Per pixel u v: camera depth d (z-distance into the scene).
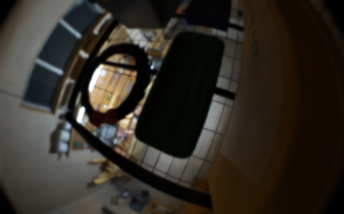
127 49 0.454
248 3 0.296
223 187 0.169
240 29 0.428
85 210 1.393
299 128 0.061
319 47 0.056
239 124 0.233
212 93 0.288
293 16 0.076
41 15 0.376
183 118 0.301
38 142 0.802
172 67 0.343
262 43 0.176
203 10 0.364
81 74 0.554
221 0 0.362
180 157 0.274
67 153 1.199
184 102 0.313
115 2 0.313
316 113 0.055
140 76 0.397
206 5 0.368
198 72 0.323
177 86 0.324
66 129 1.173
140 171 0.389
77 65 1.220
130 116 2.272
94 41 1.202
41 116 0.845
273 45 0.126
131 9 0.363
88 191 1.909
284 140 0.074
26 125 0.613
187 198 0.318
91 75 0.493
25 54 0.421
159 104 0.323
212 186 0.226
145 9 0.354
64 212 0.939
